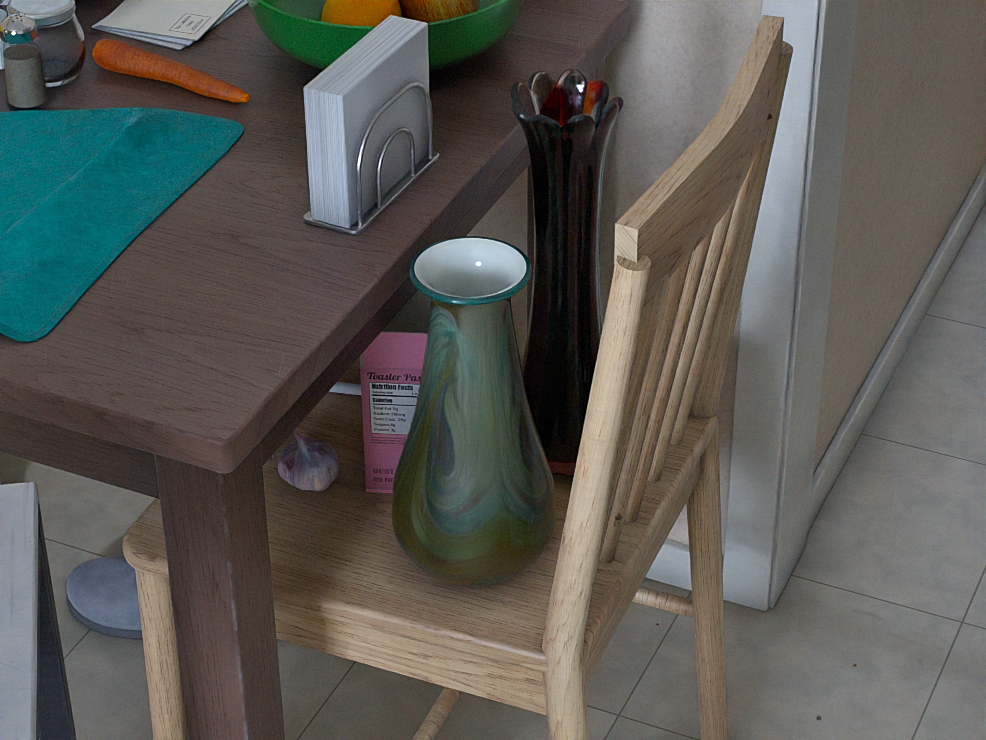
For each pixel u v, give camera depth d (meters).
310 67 2.100
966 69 3.014
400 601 1.922
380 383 1.976
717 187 1.740
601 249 2.427
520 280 1.785
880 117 2.586
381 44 1.855
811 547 2.689
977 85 3.120
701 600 2.265
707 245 1.818
